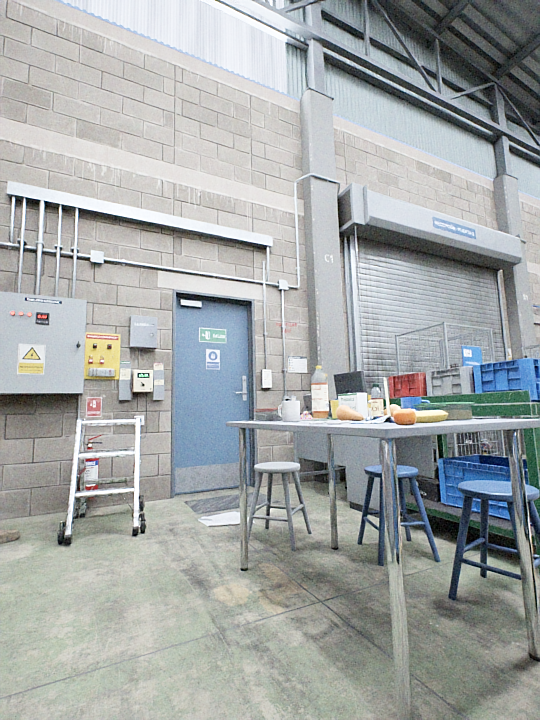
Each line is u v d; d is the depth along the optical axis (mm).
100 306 3359
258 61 4487
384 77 5308
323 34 4733
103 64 3652
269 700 997
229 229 3942
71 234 3324
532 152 6961
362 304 4684
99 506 3153
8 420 2942
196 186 3929
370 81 5311
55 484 3031
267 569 1827
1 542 2302
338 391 3238
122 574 1812
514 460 1202
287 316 4238
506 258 5646
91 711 975
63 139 3392
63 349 2987
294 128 4638
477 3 5583
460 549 1511
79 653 1216
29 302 2922
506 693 1001
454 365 4566
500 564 1817
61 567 1915
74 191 3383
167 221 3645
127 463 3292
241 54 4398
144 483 3334
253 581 1701
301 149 4645
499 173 6502
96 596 1597
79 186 3407
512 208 6286
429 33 5825
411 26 5748
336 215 4489
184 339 3770
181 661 1163
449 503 2238
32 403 3028
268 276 4133
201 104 4088
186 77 4045
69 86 3480
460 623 1330
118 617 1427
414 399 1506
